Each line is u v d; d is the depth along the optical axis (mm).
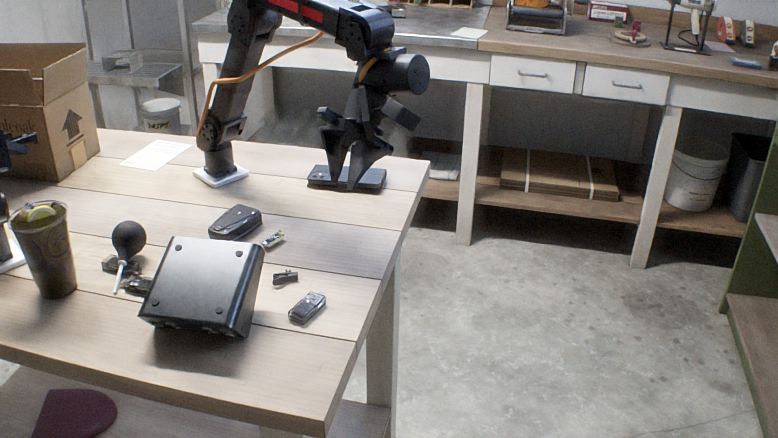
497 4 2865
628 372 2107
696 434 1857
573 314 2382
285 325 935
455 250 2751
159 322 877
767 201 2117
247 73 1142
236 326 854
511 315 2374
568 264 2673
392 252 1110
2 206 976
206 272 899
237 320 858
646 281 2572
